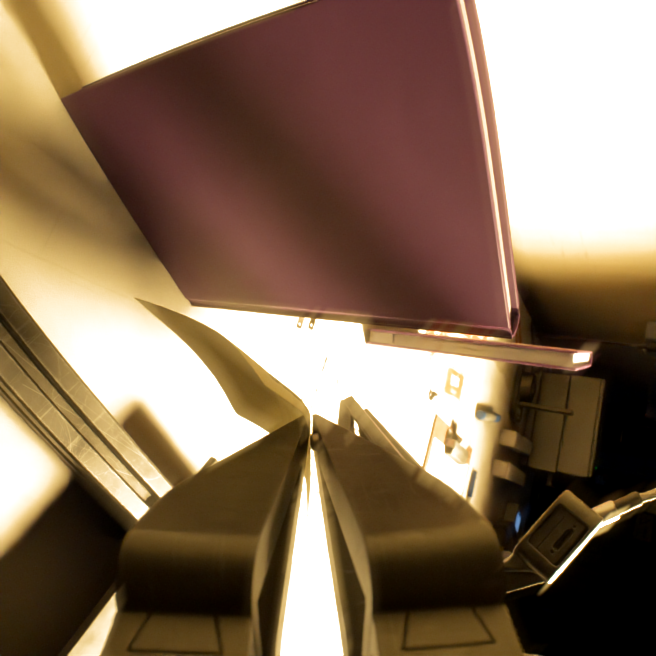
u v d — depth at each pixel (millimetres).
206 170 232
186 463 343
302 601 418
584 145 665
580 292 1127
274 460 101
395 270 218
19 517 245
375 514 75
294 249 241
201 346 163
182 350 332
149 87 211
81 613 279
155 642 59
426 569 66
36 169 240
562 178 751
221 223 254
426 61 150
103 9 258
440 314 224
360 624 93
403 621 64
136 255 296
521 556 256
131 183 267
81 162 261
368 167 187
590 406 1256
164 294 315
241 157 215
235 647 60
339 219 213
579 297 1155
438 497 81
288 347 429
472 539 68
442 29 141
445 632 62
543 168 741
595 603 5790
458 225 186
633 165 670
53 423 231
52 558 262
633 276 982
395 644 60
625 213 787
